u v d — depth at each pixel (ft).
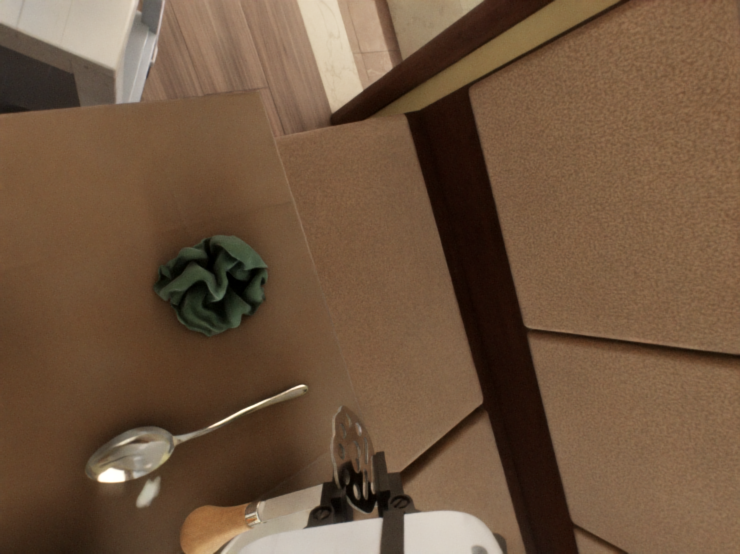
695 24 1.533
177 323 1.046
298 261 1.241
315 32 4.008
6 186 0.859
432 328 2.843
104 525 0.954
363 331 2.511
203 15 3.408
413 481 2.736
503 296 2.994
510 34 2.361
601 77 1.847
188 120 1.064
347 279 2.447
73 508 0.921
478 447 3.111
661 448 2.267
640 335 2.132
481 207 2.859
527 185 2.349
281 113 3.800
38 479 0.886
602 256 2.143
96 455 0.924
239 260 1.076
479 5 2.445
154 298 1.017
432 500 2.835
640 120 1.786
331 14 4.112
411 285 2.735
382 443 2.590
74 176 0.925
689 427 2.099
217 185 1.105
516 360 3.124
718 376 1.904
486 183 2.749
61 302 0.911
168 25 3.256
